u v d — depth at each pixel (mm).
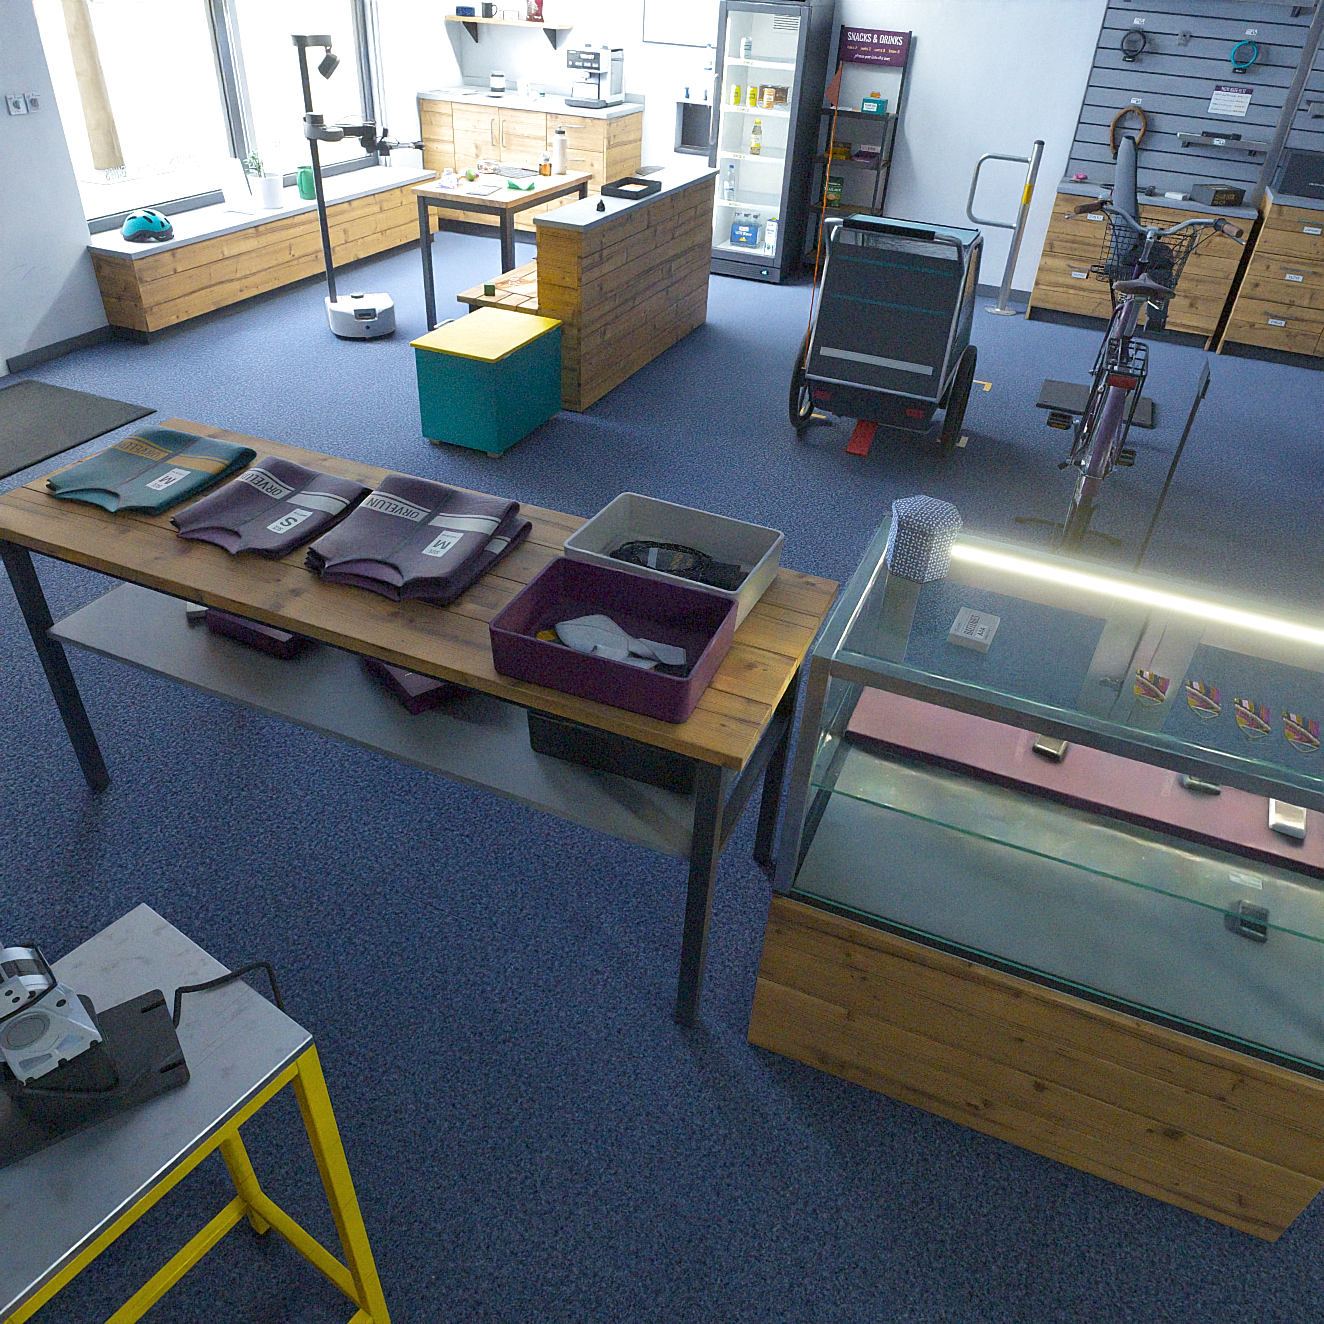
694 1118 1891
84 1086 985
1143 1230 1758
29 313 4746
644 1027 2046
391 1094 1896
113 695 2818
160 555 1959
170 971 1142
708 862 1757
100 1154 967
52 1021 930
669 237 5083
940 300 3932
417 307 5874
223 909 2229
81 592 3235
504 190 5161
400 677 2073
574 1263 1668
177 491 2132
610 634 1779
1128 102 5840
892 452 4506
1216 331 6255
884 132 6148
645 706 1615
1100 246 5956
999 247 6554
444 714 2062
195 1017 1096
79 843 2362
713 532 2035
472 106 6810
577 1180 1783
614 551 2004
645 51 6759
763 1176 1807
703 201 5381
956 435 4587
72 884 2261
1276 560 3867
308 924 2210
